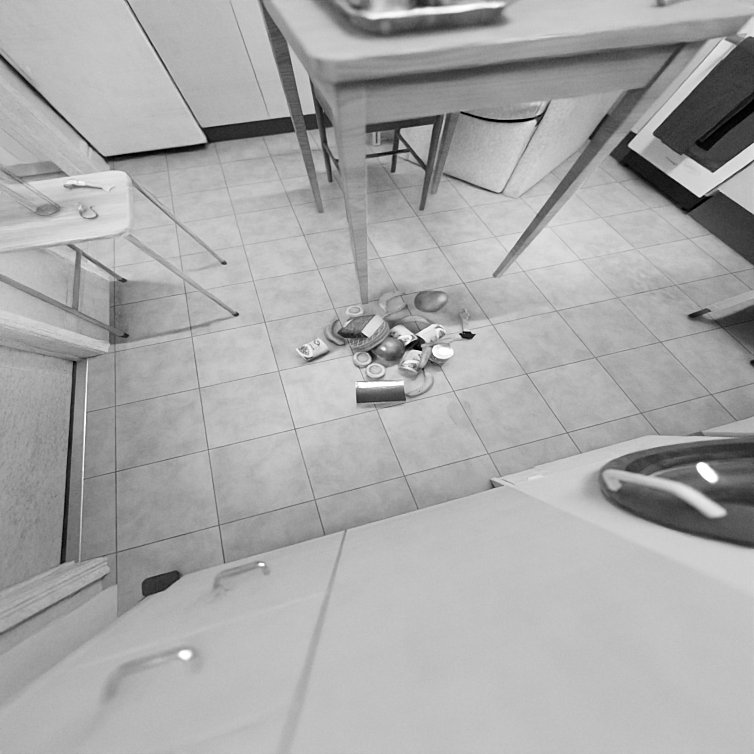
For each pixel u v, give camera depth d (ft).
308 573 1.487
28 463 2.364
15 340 2.527
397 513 2.487
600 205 4.251
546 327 3.318
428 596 1.063
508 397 2.948
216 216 4.153
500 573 1.095
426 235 3.979
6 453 2.252
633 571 0.935
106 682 0.942
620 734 0.529
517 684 0.665
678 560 0.982
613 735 0.530
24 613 1.756
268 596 1.351
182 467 2.653
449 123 3.319
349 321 3.161
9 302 2.427
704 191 3.766
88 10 3.161
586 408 2.896
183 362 3.126
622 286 3.582
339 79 1.142
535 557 1.143
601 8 1.288
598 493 1.680
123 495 2.551
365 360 3.019
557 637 0.762
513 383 3.015
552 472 2.292
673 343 3.224
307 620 1.096
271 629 1.095
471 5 1.113
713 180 3.650
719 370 3.078
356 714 0.687
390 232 4.005
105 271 3.697
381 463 2.667
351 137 1.447
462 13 1.137
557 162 4.442
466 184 4.470
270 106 4.541
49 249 2.955
